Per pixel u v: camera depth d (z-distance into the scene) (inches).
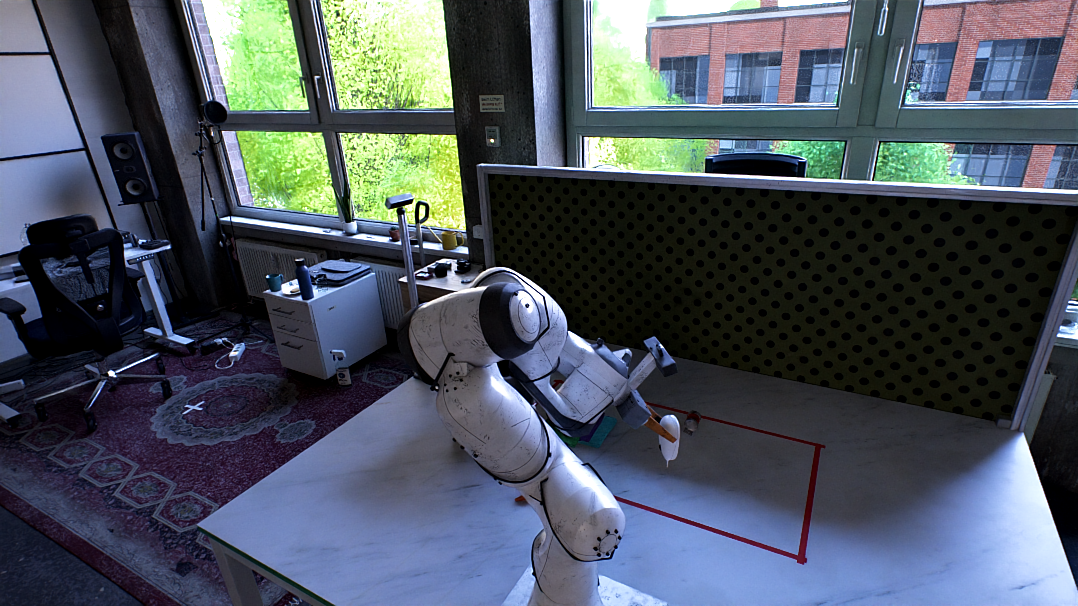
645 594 43.80
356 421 68.64
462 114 117.09
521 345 28.51
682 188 70.48
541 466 31.42
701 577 45.74
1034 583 43.83
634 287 78.97
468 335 28.54
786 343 71.22
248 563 51.92
